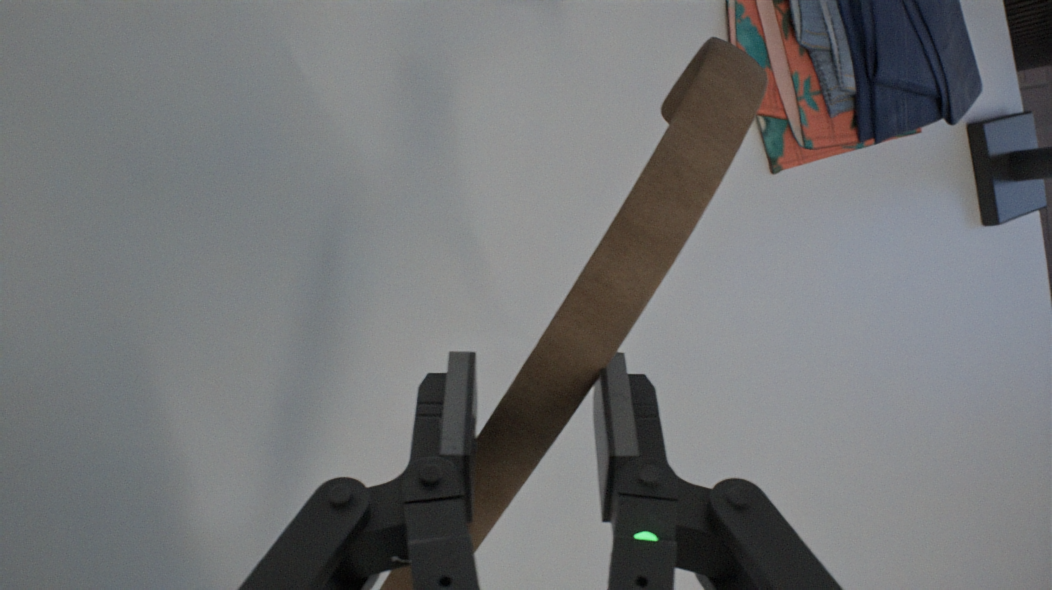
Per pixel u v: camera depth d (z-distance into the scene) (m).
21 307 0.267
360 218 0.323
